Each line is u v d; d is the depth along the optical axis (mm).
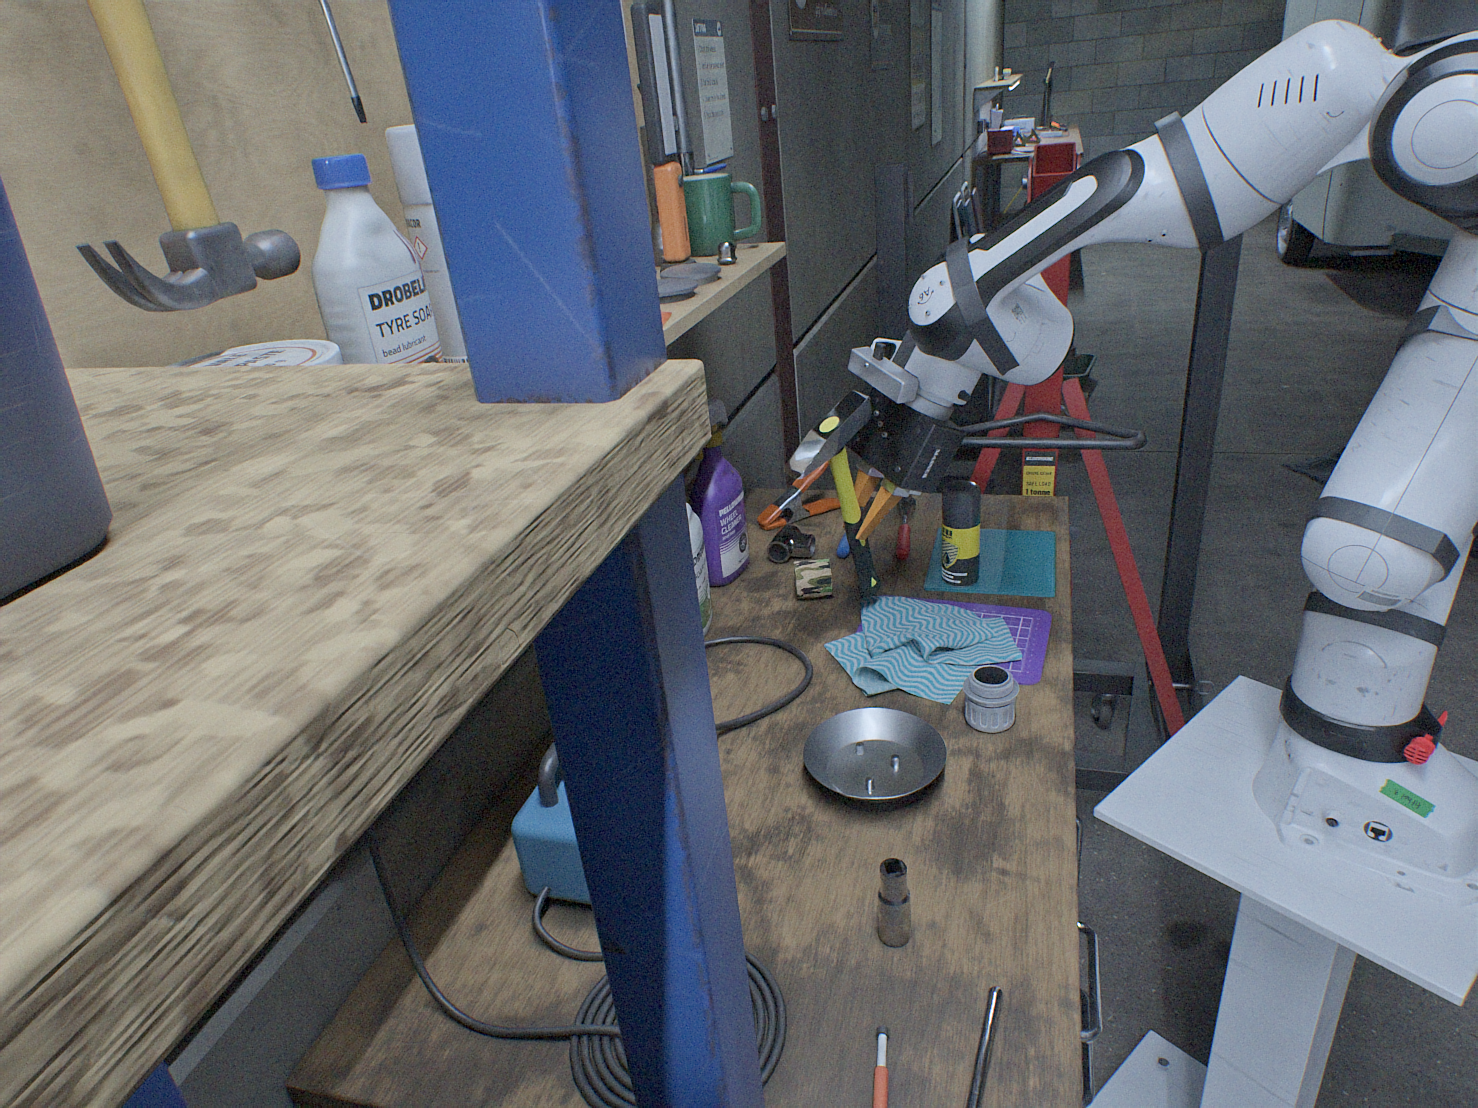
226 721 123
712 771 319
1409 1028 1657
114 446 239
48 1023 93
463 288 229
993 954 797
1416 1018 1672
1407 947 844
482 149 212
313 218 718
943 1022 745
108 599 159
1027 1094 688
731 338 1753
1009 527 1506
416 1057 760
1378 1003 1704
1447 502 759
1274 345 5230
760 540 1547
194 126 615
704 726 309
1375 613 876
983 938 812
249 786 115
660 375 251
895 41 3346
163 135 528
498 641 168
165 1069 557
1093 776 2040
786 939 830
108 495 206
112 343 568
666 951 322
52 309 533
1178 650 2209
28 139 516
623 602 259
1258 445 4010
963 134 5996
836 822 953
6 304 156
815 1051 733
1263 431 4142
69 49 535
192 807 109
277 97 679
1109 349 5449
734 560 1415
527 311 227
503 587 169
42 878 100
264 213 673
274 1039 747
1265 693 1182
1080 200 831
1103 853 2077
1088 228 832
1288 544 3228
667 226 1153
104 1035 98
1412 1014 1679
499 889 914
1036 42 9764
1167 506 3572
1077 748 2394
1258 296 6202
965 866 886
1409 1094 1556
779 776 1023
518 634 174
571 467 195
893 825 942
